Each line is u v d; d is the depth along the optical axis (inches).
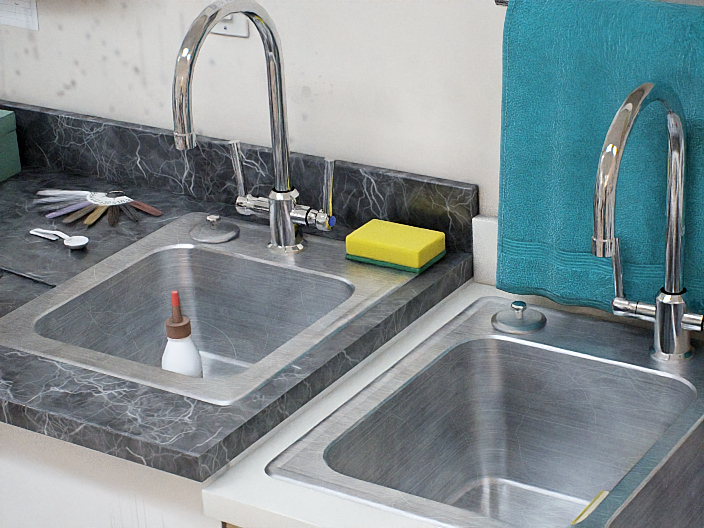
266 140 94.58
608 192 70.70
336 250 89.98
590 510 80.32
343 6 88.58
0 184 101.36
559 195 81.75
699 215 78.30
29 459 79.53
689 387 78.40
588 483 83.50
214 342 92.76
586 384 81.81
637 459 81.58
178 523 75.61
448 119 87.66
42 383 78.18
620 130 70.76
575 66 78.78
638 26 76.79
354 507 70.39
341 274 87.21
